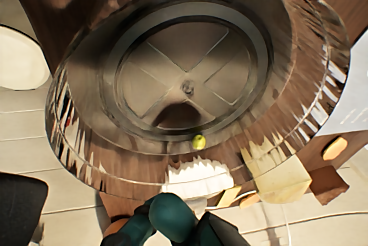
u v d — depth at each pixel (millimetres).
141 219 149
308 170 575
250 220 640
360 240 630
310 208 676
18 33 726
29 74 805
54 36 217
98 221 608
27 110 871
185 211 121
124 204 511
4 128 803
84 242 569
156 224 115
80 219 608
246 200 614
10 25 735
